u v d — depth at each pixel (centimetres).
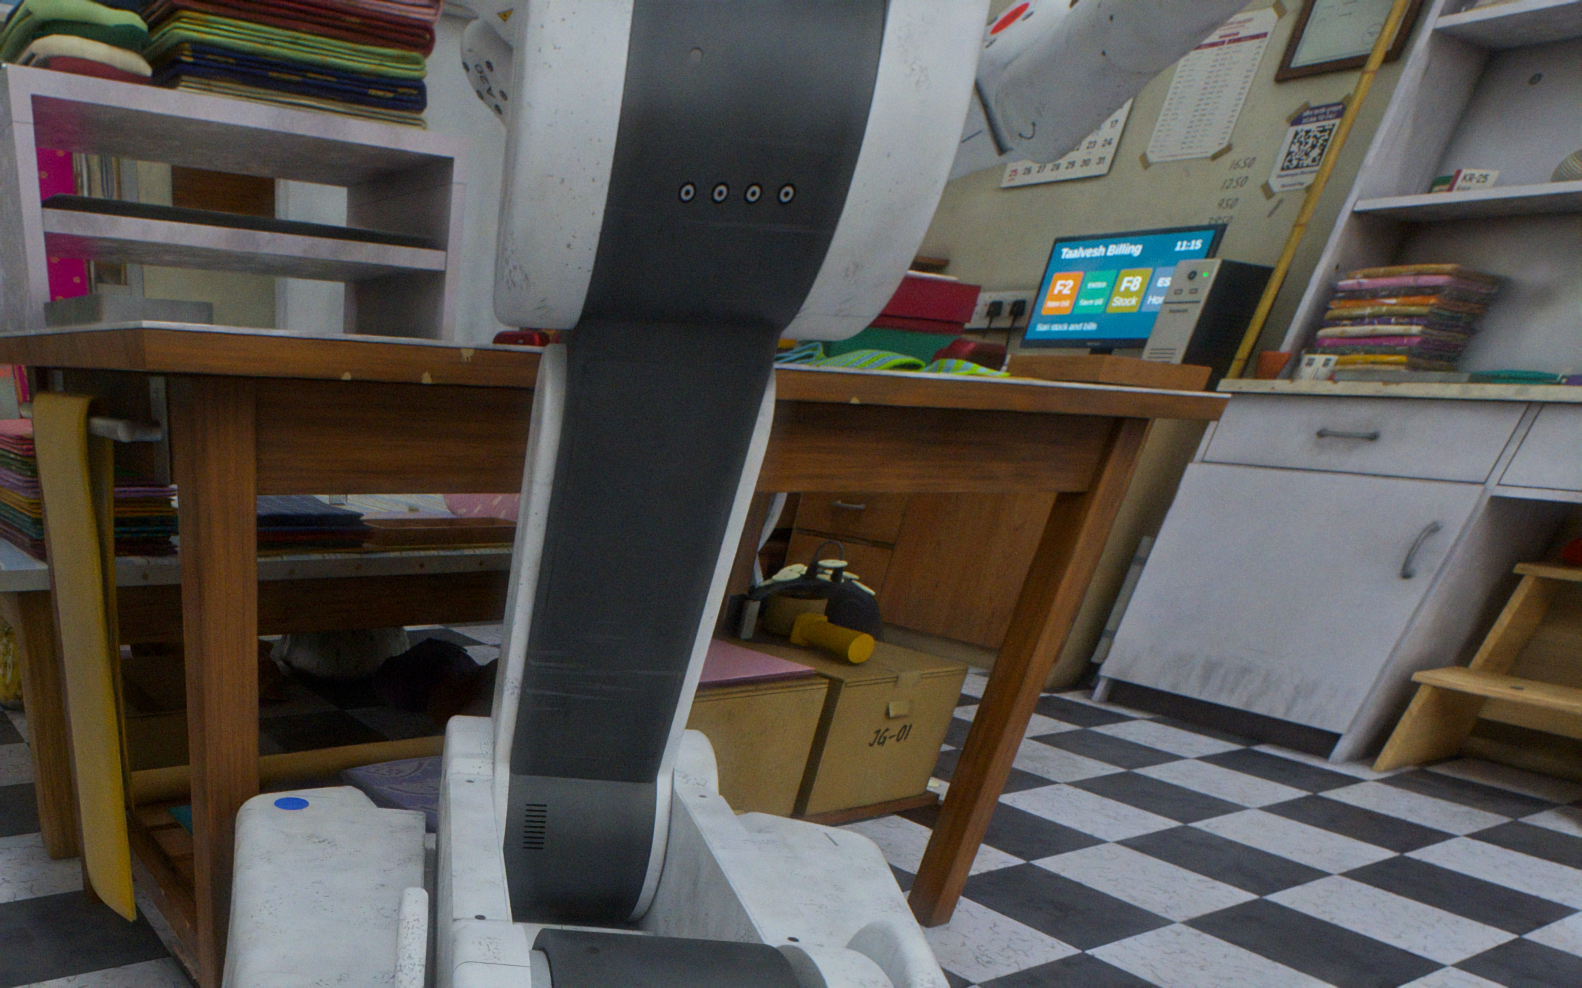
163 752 181.8
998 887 168.7
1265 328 267.5
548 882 75.8
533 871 75.2
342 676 260.1
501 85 88.6
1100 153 290.6
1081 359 109.5
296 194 333.5
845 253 47.9
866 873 77.5
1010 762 142.0
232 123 96.8
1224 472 243.3
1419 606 219.9
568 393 56.2
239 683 85.1
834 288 49.6
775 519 290.5
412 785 134.5
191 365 67.3
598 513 60.3
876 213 46.4
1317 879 177.7
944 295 133.1
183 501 79.1
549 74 44.3
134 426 80.9
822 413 99.8
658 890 75.4
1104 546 271.9
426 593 170.5
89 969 133.8
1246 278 246.9
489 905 55.3
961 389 98.2
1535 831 204.1
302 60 99.1
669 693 68.1
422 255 110.4
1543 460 200.0
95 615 97.0
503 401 84.6
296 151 107.4
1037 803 205.6
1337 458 226.4
